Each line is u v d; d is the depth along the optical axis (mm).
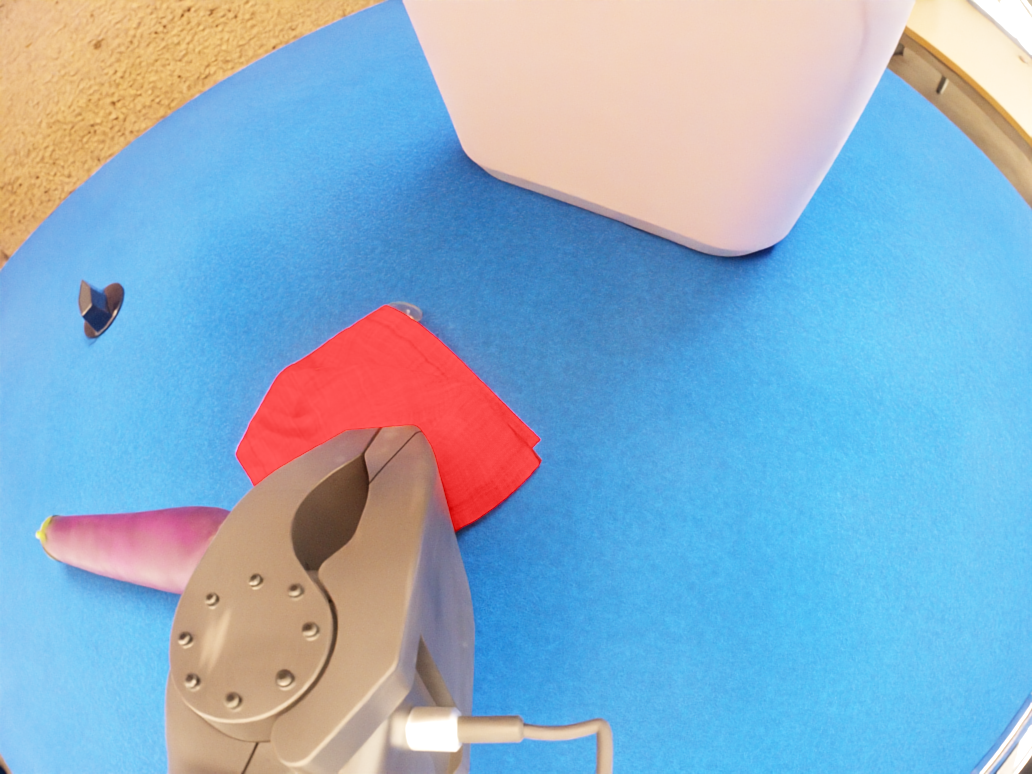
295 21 765
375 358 236
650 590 197
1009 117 463
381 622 89
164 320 305
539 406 240
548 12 163
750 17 122
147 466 256
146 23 572
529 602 202
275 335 282
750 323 244
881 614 172
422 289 280
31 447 281
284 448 237
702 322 248
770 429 219
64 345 321
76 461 267
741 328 243
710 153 191
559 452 229
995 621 149
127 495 249
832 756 147
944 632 158
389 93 381
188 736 70
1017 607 146
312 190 336
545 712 180
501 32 185
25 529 249
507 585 207
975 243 246
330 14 791
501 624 200
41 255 405
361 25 469
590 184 256
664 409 231
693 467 218
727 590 192
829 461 208
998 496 178
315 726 67
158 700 192
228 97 447
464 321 267
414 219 305
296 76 433
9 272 420
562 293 266
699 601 192
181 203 366
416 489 127
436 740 87
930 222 258
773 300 248
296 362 251
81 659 203
